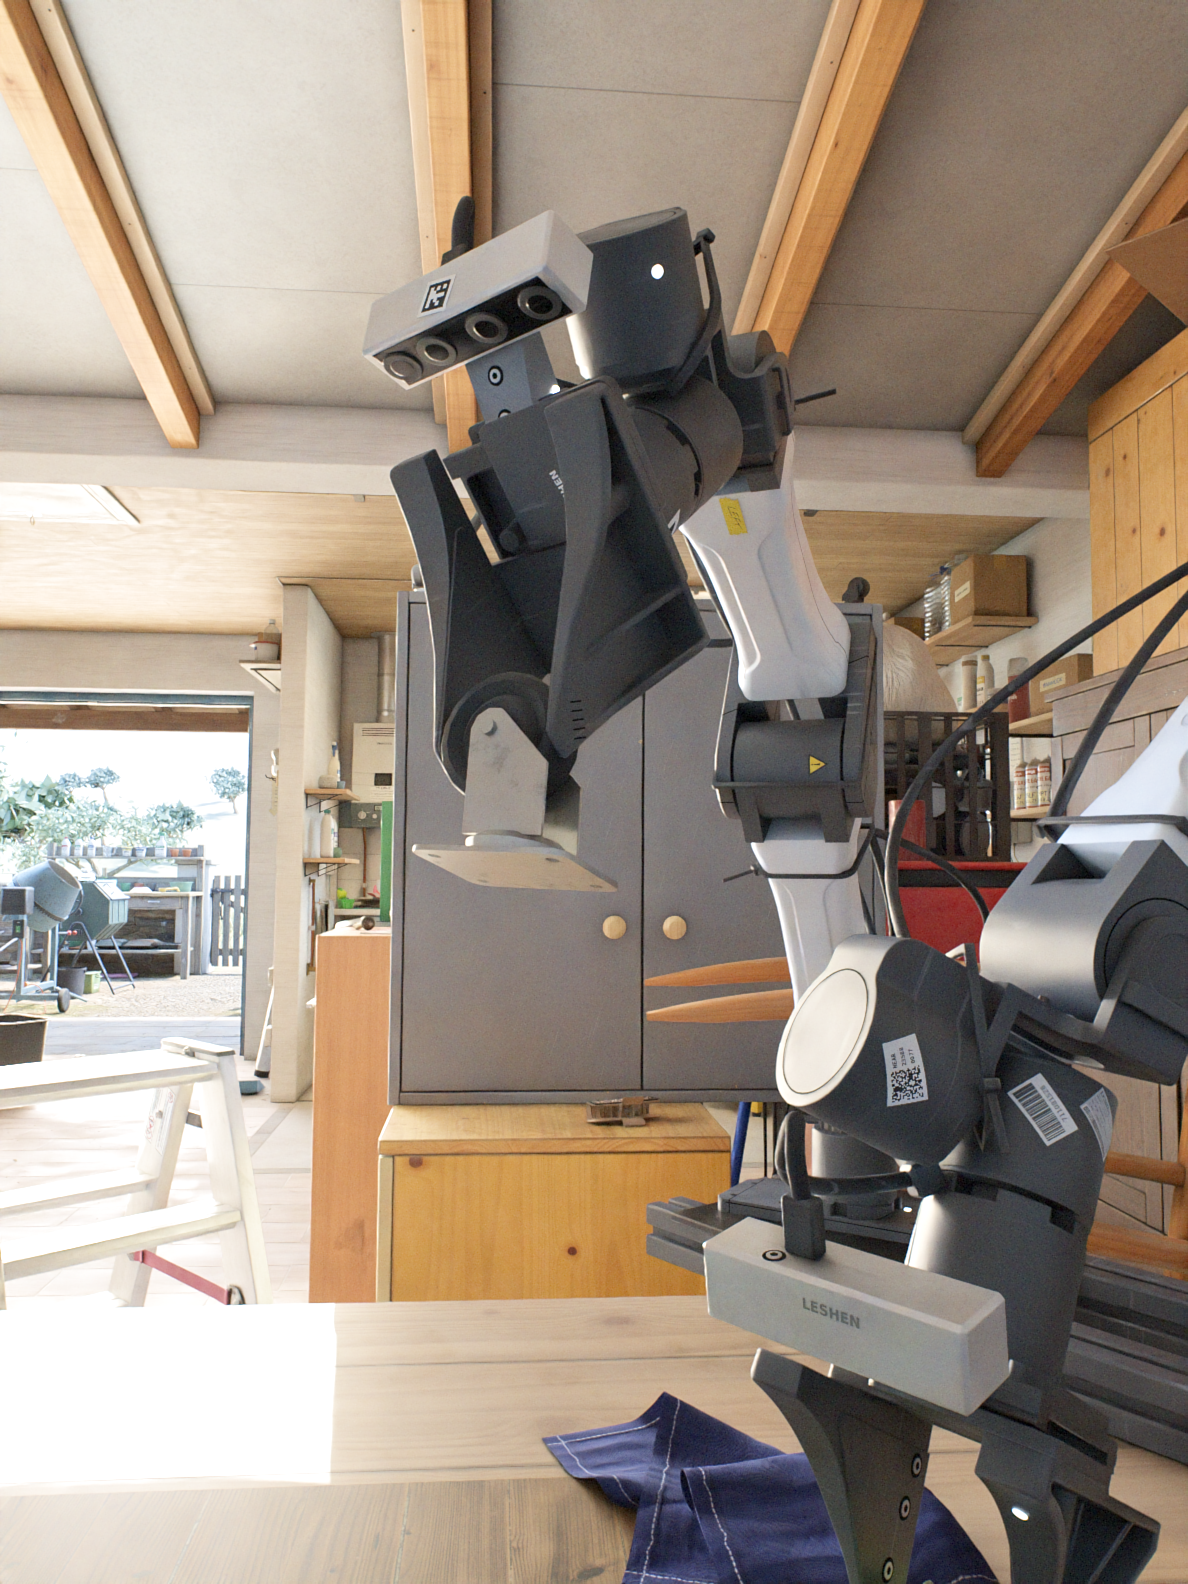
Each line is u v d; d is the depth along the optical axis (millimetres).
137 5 1911
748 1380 703
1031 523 4525
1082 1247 401
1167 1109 2568
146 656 6719
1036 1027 437
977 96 2097
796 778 706
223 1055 1938
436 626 437
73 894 9125
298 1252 3278
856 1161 848
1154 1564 517
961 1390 308
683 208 2350
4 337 2718
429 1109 1726
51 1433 630
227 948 12319
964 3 1921
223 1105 1913
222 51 1995
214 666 6747
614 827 1812
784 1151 366
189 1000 9684
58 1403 665
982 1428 341
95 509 4399
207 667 6743
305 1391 683
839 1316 334
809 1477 533
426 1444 621
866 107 1974
